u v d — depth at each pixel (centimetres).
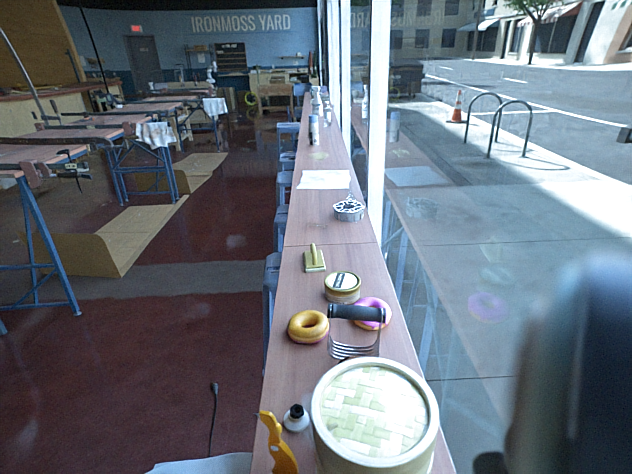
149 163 626.5
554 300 7.5
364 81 1248.8
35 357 237.9
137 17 1201.2
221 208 444.3
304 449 66.5
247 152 675.7
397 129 816.4
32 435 193.3
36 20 765.3
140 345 242.7
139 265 332.4
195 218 420.2
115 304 282.5
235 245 360.4
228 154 666.2
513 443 7.5
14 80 808.4
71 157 270.5
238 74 1266.1
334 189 184.7
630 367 5.9
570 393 6.1
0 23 770.0
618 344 6.1
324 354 86.6
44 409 204.7
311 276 115.6
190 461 85.4
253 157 644.5
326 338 91.2
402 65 1192.1
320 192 181.5
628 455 5.6
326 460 47.6
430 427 46.6
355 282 103.8
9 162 243.5
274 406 74.6
